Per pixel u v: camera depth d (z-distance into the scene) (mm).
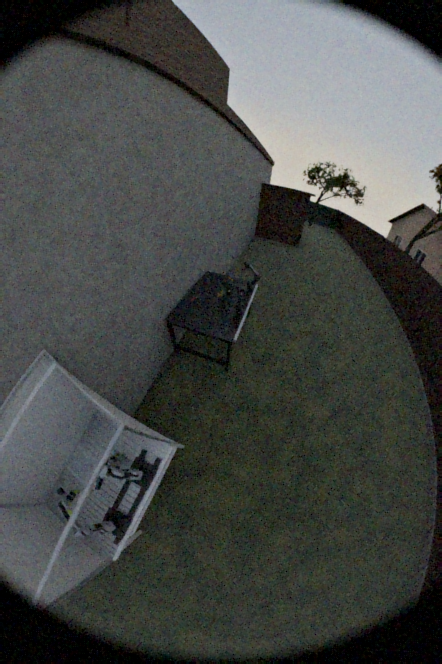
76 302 969
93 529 387
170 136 1021
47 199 480
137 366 1976
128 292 1509
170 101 704
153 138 887
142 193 1162
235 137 2109
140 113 606
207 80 768
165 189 1398
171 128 959
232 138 2039
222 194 2697
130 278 1475
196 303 2493
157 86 486
